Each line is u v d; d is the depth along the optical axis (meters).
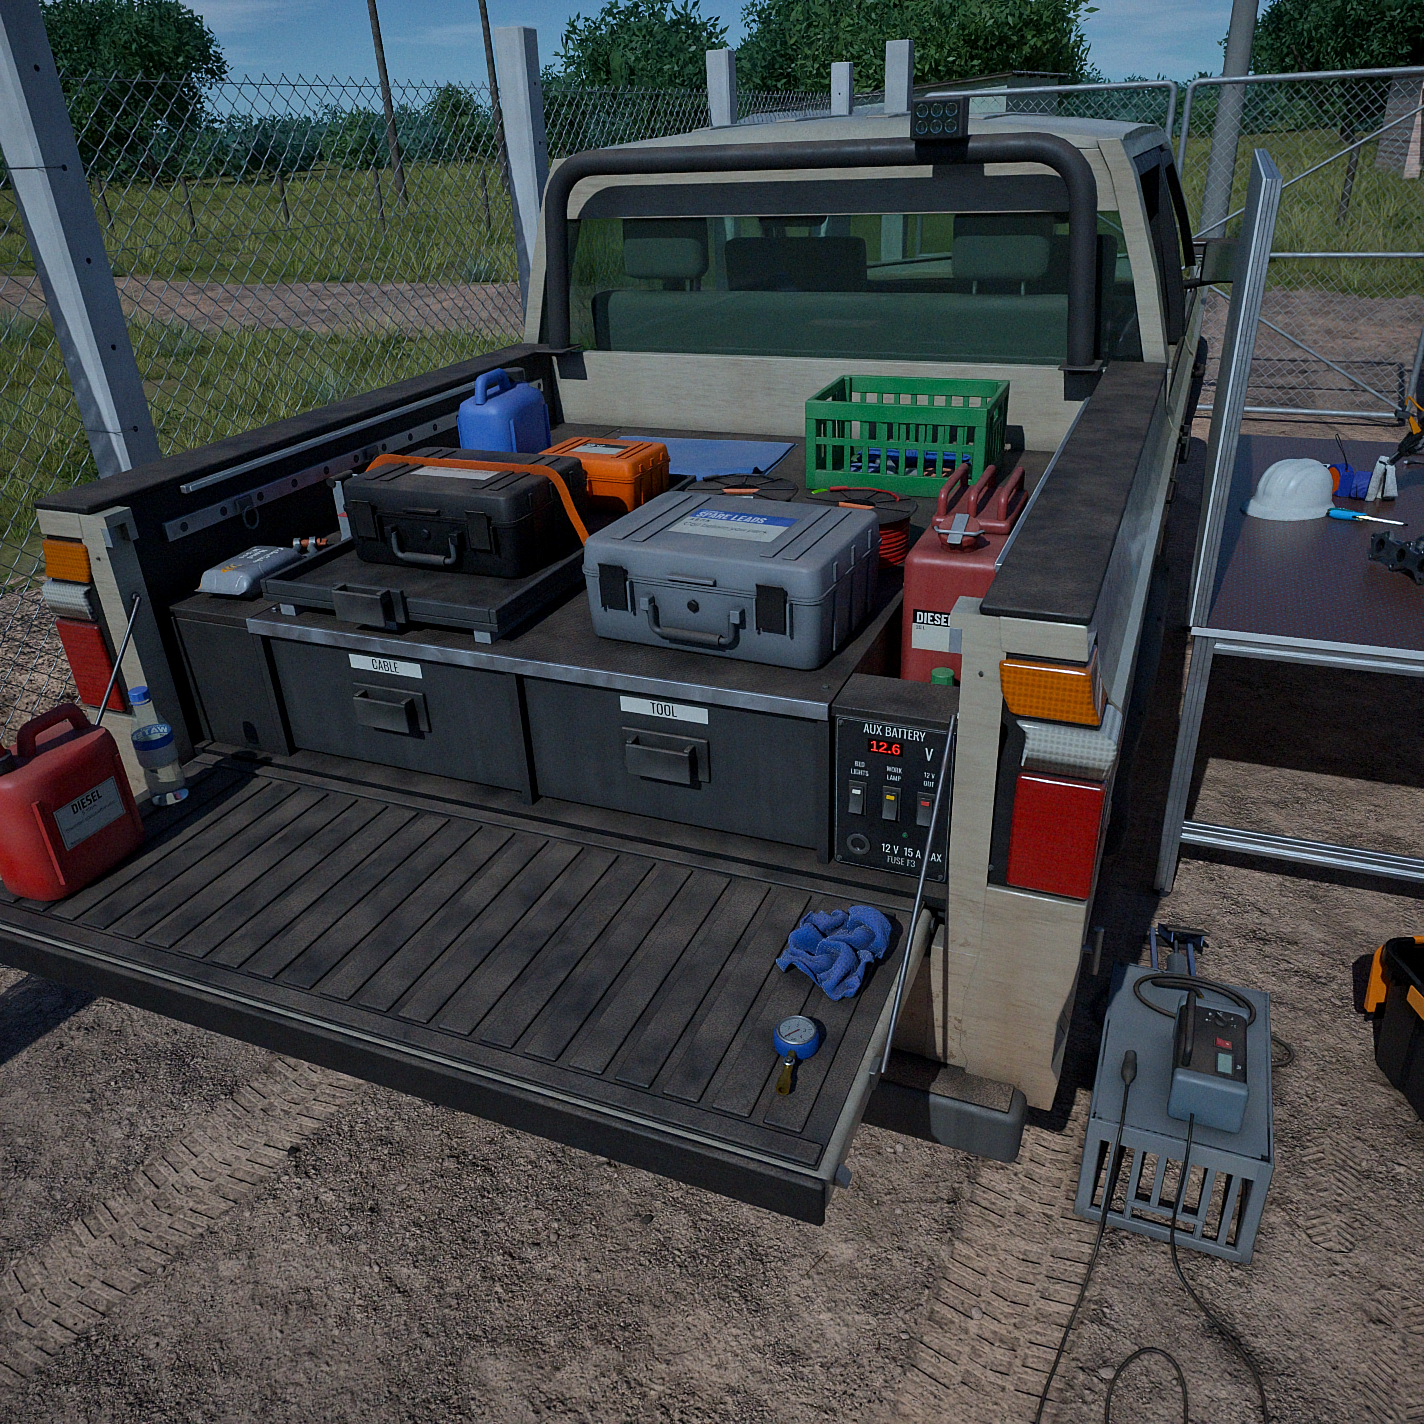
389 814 1.934
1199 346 4.941
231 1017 1.528
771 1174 1.242
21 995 2.800
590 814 1.908
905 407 2.421
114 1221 2.194
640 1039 1.430
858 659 1.755
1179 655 4.272
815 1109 1.323
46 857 1.709
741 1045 1.420
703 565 1.709
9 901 1.755
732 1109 1.322
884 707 1.607
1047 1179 2.193
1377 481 3.353
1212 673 4.126
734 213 2.908
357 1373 1.903
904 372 2.853
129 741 2.163
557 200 2.935
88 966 1.617
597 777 1.876
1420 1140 2.240
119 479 2.075
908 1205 2.154
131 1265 2.105
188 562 2.143
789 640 1.700
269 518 2.317
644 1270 2.053
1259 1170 1.914
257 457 2.264
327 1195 2.228
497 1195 2.212
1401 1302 1.940
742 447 2.919
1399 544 2.844
